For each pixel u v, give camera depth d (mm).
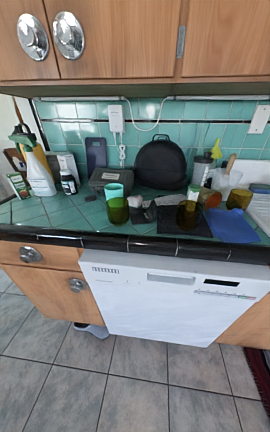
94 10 355
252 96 574
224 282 412
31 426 665
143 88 499
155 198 677
